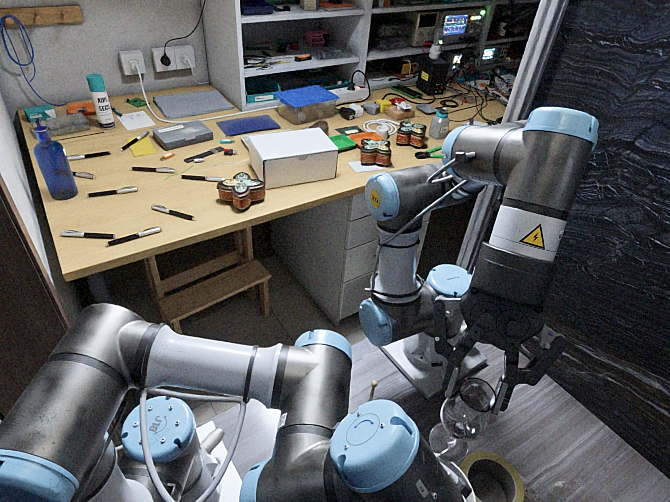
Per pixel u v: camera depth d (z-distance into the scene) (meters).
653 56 0.614
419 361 0.913
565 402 0.901
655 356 0.744
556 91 0.741
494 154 0.455
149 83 1.928
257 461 0.767
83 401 0.362
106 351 0.398
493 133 0.467
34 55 1.653
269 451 0.782
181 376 0.415
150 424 0.576
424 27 2.152
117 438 1.312
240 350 0.429
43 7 1.577
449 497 0.313
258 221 1.294
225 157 1.535
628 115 0.663
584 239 0.783
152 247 1.146
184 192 1.351
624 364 0.795
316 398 0.392
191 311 1.645
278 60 1.893
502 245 0.431
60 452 0.333
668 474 0.792
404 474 0.291
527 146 0.420
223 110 1.838
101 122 1.614
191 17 1.872
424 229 1.870
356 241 1.659
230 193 1.294
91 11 1.672
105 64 1.796
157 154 1.518
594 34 0.667
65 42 1.682
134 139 1.555
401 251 0.722
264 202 1.340
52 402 0.350
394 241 0.716
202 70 2.021
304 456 0.348
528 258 0.413
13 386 1.010
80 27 1.681
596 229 0.759
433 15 2.143
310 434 0.367
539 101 0.771
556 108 0.403
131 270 2.142
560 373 0.920
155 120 1.721
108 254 1.113
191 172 1.443
